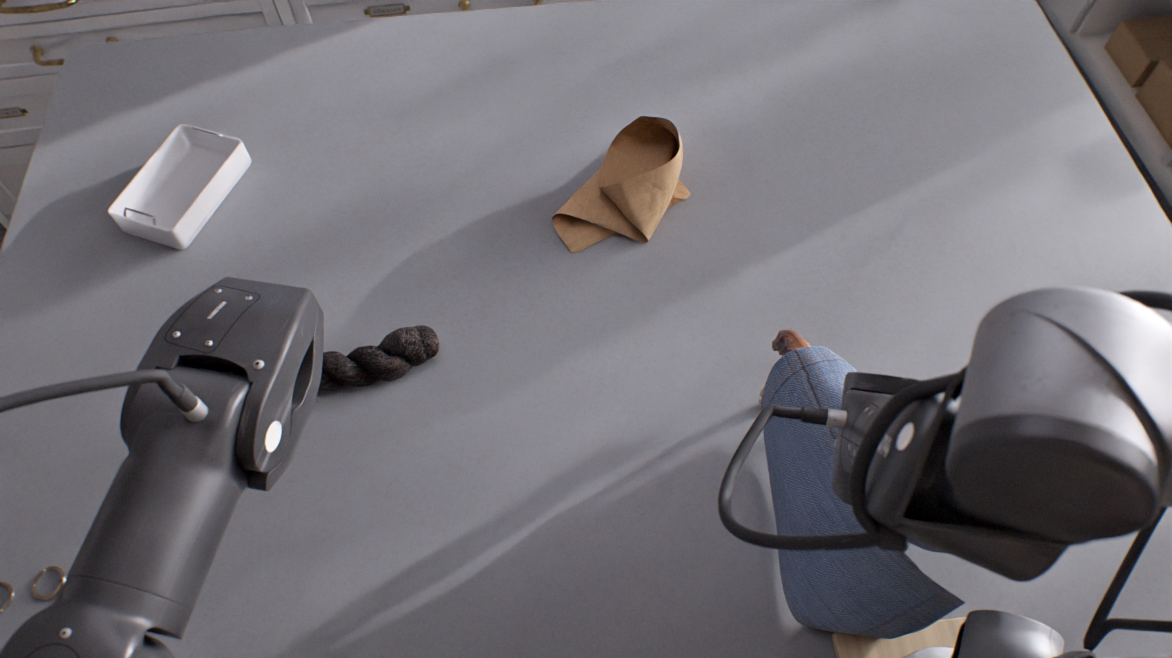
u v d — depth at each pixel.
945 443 0.325
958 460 0.278
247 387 0.465
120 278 0.909
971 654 0.572
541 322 0.870
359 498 0.772
